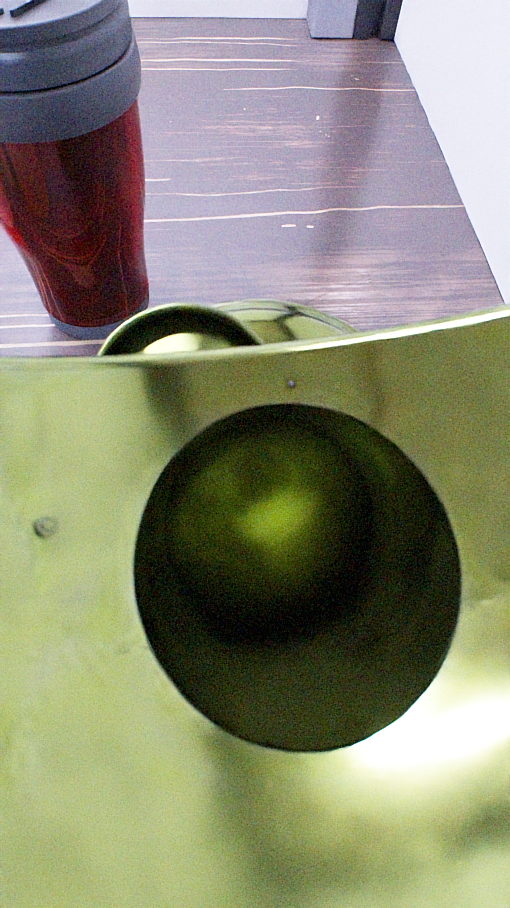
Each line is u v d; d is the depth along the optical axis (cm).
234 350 9.6
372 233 39.3
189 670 8.5
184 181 40.9
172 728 7.1
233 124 44.6
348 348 9.4
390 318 35.5
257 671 10.0
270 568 12.5
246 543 12.5
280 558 12.5
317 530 12.6
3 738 6.1
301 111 46.0
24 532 7.5
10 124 20.6
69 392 8.4
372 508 12.9
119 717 6.9
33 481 7.8
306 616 12.9
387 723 7.4
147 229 38.2
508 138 34.8
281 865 6.1
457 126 41.4
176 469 11.5
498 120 35.8
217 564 12.5
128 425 8.7
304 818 6.5
